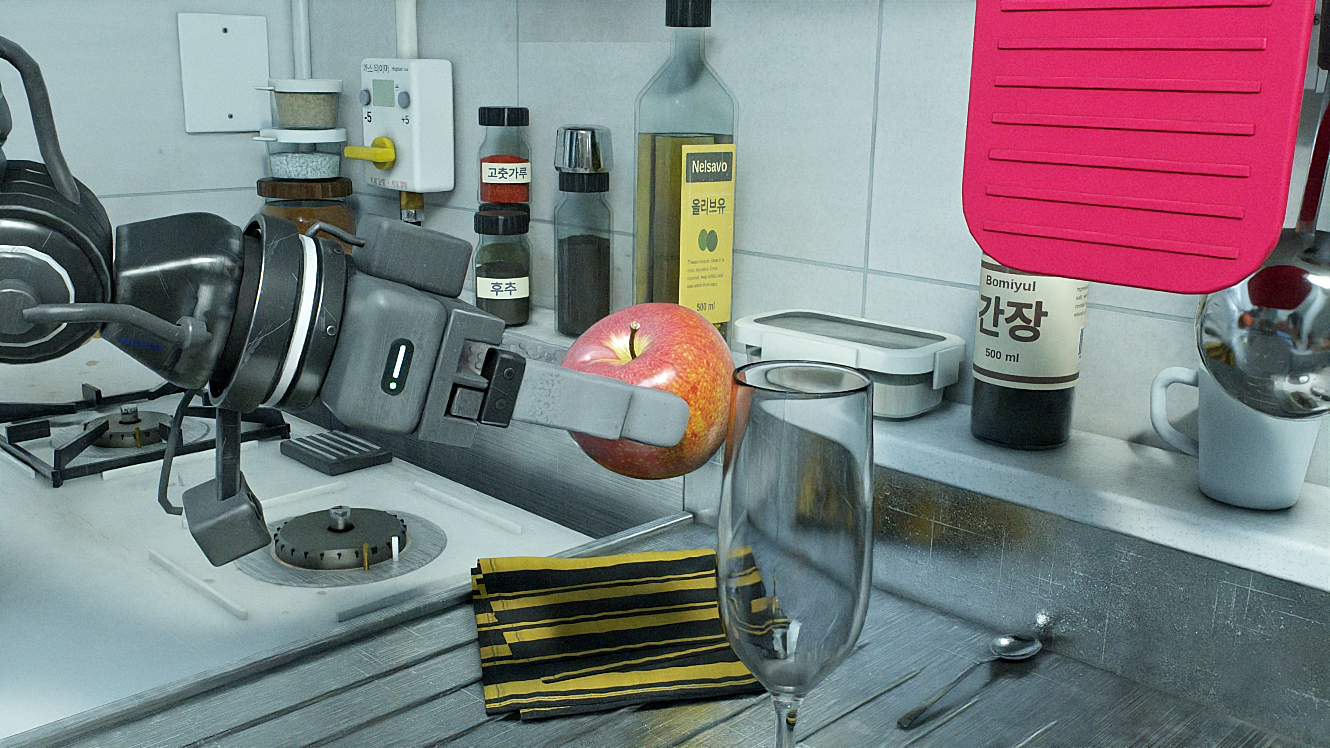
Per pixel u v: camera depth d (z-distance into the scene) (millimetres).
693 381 482
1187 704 664
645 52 1017
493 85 1164
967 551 752
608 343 502
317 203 1340
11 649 744
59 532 928
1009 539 730
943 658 710
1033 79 469
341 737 615
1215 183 428
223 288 405
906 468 765
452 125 1204
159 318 393
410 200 1231
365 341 402
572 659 689
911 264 867
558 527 958
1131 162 447
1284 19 405
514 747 609
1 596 817
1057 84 462
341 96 1354
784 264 949
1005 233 488
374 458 1091
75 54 1231
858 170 886
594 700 649
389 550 890
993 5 477
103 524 946
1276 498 646
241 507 453
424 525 952
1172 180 439
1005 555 734
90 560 878
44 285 377
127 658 736
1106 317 772
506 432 1067
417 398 413
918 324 871
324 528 909
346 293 425
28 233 373
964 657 712
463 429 423
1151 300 750
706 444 497
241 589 835
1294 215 685
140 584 840
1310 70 632
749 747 613
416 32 1201
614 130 1058
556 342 1014
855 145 885
